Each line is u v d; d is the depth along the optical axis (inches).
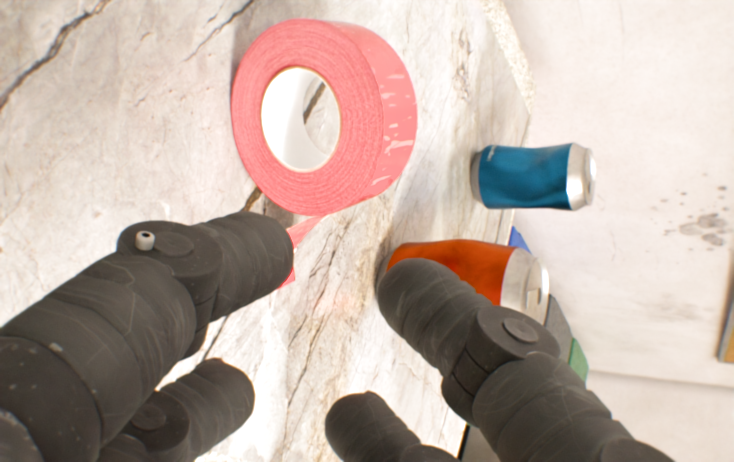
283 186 10.38
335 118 13.54
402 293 3.89
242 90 10.32
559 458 2.68
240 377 4.42
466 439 86.72
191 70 9.82
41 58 7.39
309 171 9.87
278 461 12.22
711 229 36.30
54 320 2.14
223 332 10.78
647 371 73.51
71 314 2.21
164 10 9.19
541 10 24.62
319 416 13.46
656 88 26.44
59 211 7.84
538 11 24.74
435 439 19.12
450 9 18.83
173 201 9.67
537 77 28.99
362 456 4.31
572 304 58.37
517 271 13.04
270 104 10.25
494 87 22.50
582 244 45.04
